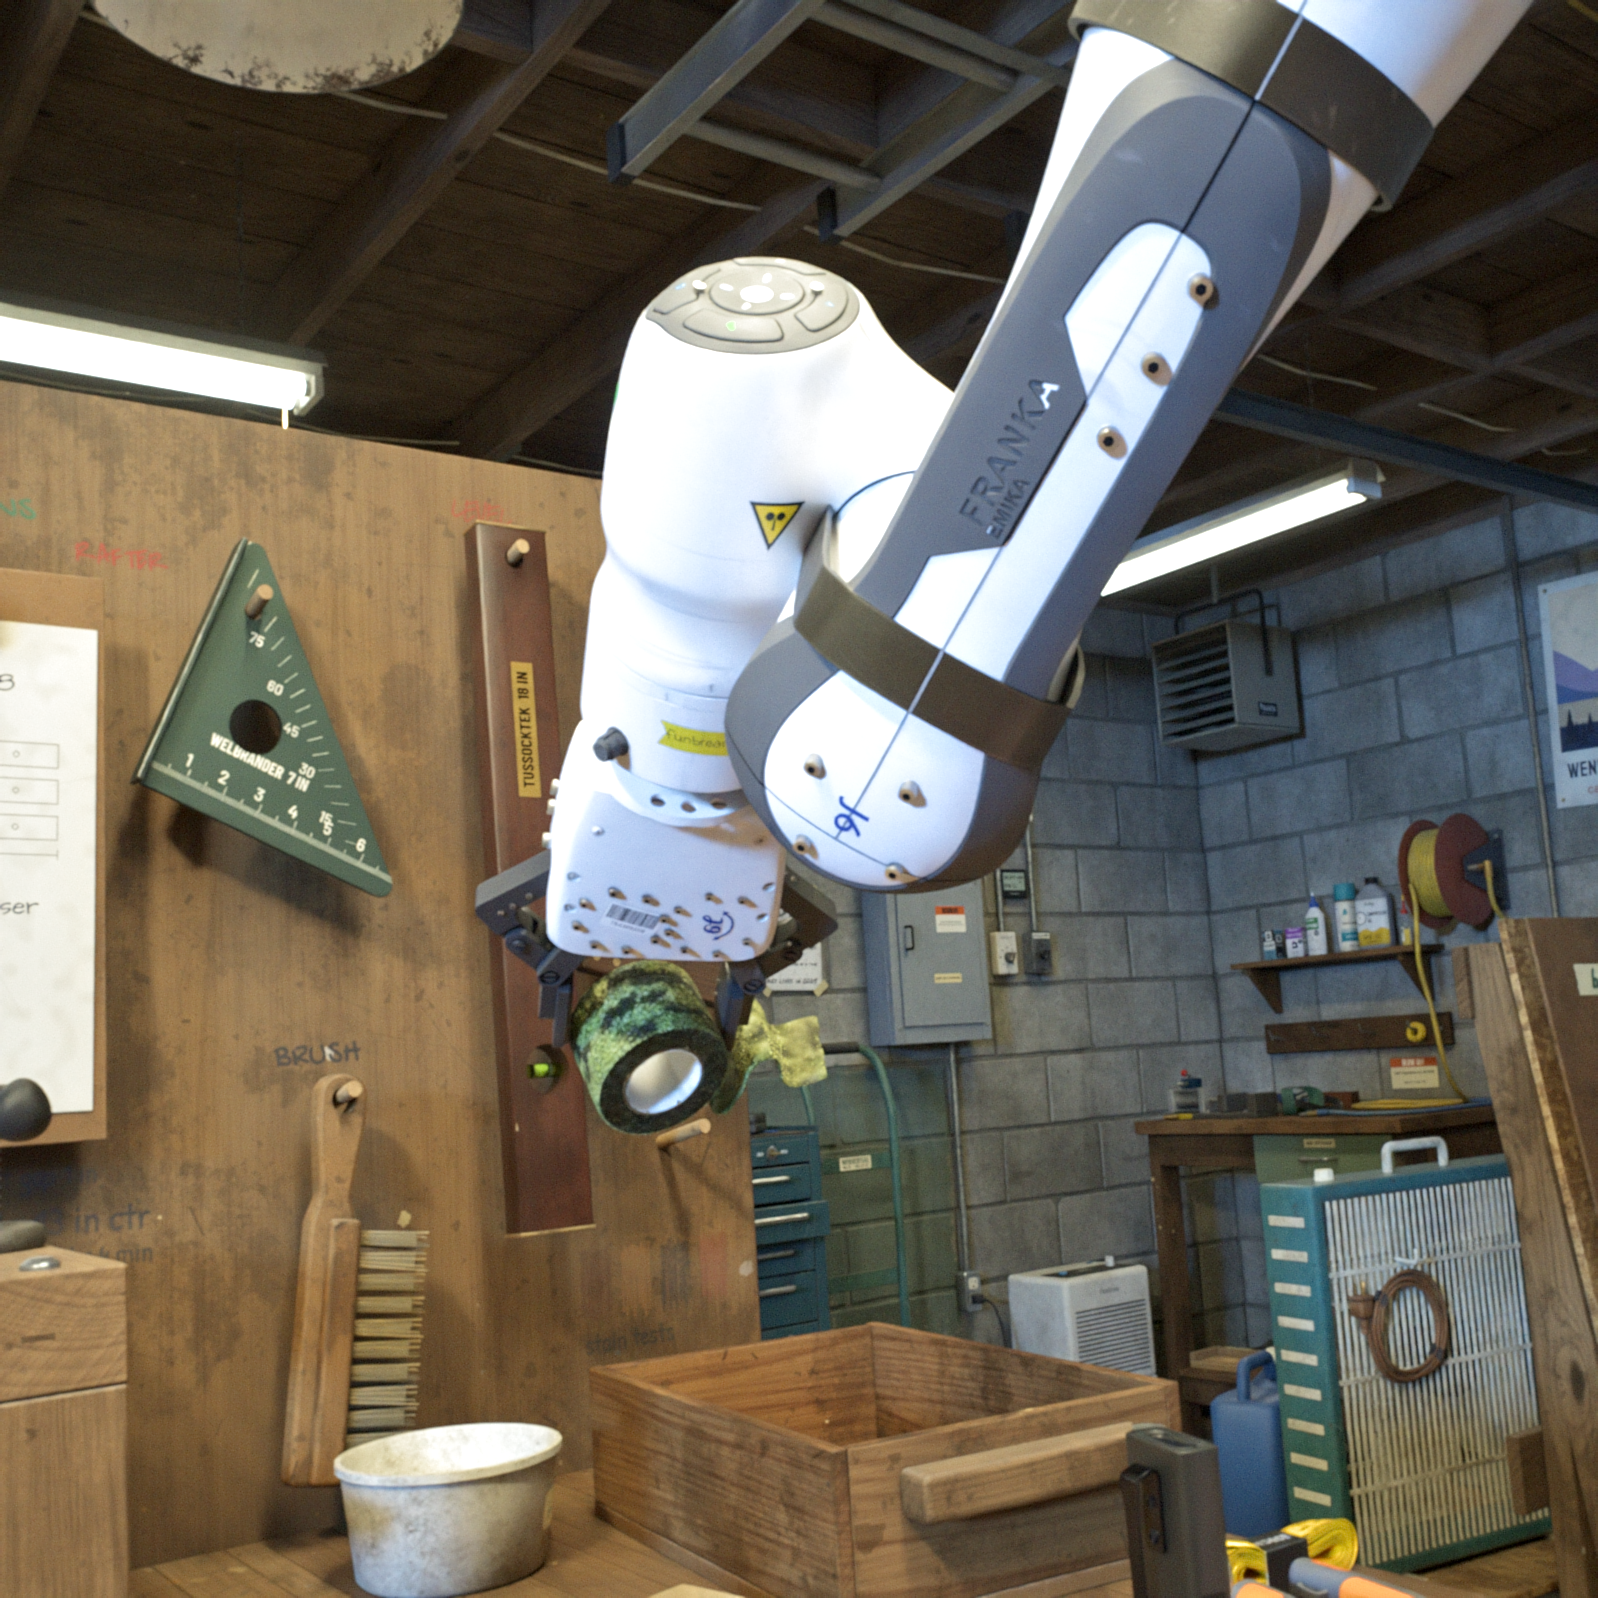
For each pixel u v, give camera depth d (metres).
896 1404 1.105
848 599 0.480
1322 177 0.405
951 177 2.905
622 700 0.623
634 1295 1.203
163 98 2.731
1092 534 0.450
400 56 0.798
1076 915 5.323
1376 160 0.414
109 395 3.846
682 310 0.545
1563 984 2.145
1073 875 5.335
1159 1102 5.414
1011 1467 0.795
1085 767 5.435
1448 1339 2.467
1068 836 5.345
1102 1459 0.820
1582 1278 2.051
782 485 0.556
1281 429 3.296
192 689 1.042
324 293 3.132
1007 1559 0.814
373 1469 0.974
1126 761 5.552
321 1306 1.020
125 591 1.065
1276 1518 2.509
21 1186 0.981
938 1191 4.835
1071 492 0.445
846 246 3.378
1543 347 3.760
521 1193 1.084
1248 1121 4.702
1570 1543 2.086
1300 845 5.391
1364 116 0.402
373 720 1.150
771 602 0.588
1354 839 5.223
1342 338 3.999
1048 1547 0.826
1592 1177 2.063
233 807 1.045
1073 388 0.431
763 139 2.424
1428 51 0.405
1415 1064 5.022
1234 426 4.471
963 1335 4.813
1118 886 5.446
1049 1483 0.803
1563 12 2.752
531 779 1.149
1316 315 3.522
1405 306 3.681
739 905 0.716
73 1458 0.661
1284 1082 5.414
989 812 0.502
